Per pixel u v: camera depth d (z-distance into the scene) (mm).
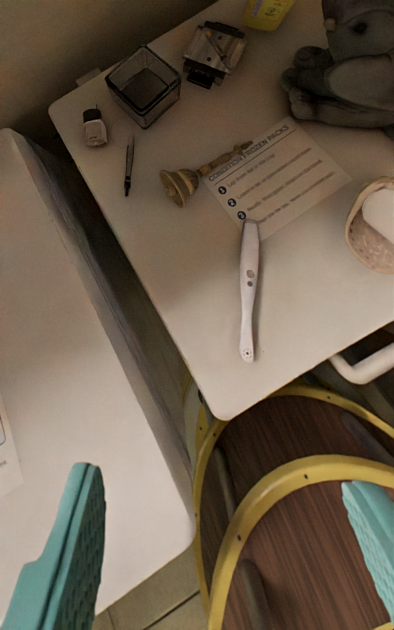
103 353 469
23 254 540
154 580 999
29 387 474
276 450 705
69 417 452
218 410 439
